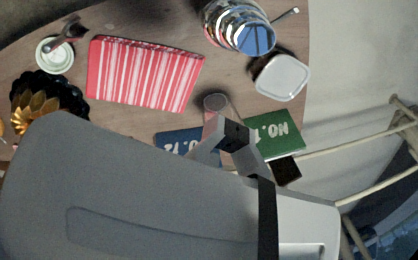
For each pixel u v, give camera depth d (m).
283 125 0.545
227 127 0.137
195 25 0.402
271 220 0.094
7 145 0.564
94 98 0.493
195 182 0.093
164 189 0.085
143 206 0.076
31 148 0.062
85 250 0.056
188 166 0.097
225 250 0.083
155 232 0.075
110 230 0.067
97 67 0.423
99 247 0.061
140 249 0.068
